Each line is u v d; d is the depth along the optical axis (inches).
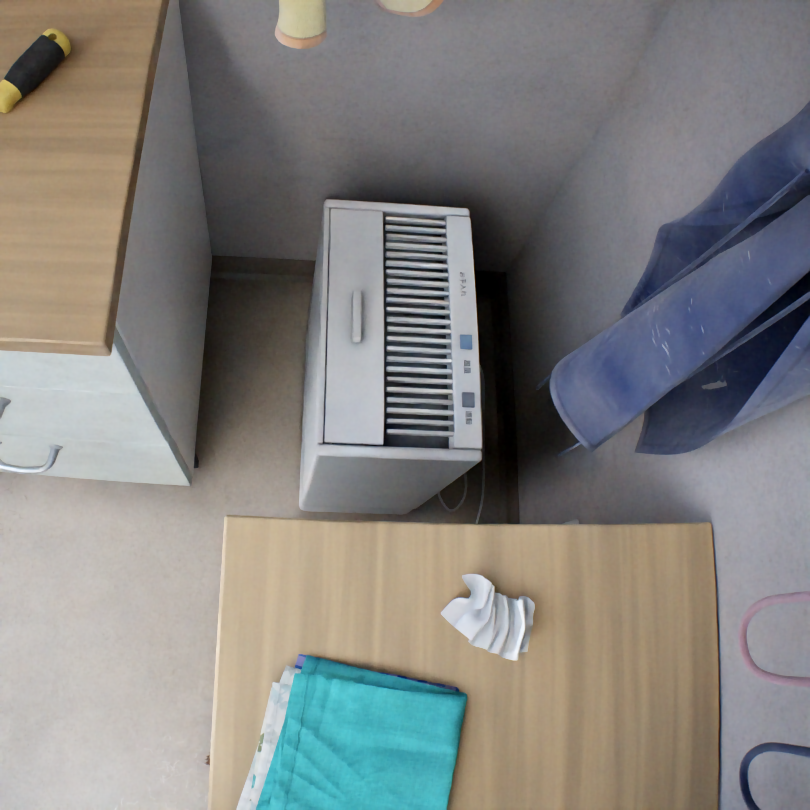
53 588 52.41
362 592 26.08
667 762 23.68
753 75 25.03
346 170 46.95
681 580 26.24
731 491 26.10
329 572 26.32
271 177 48.15
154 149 30.48
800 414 22.22
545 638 25.49
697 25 29.02
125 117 27.14
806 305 21.96
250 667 25.04
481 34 34.70
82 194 25.88
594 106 38.98
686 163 30.67
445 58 36.59
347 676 24.61
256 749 23.98
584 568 26.44
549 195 48.01
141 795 47.16
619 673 24.98
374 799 22.94
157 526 54.34
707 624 25.59
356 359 37.66
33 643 50.87
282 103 40.93
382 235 40.28
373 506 50.95
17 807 46.37
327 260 39.66
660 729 24.15
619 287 37.79
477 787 23.52
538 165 44.89
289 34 27.96
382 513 54.10
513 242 54.39
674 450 29.15
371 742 23.68
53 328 24.02
